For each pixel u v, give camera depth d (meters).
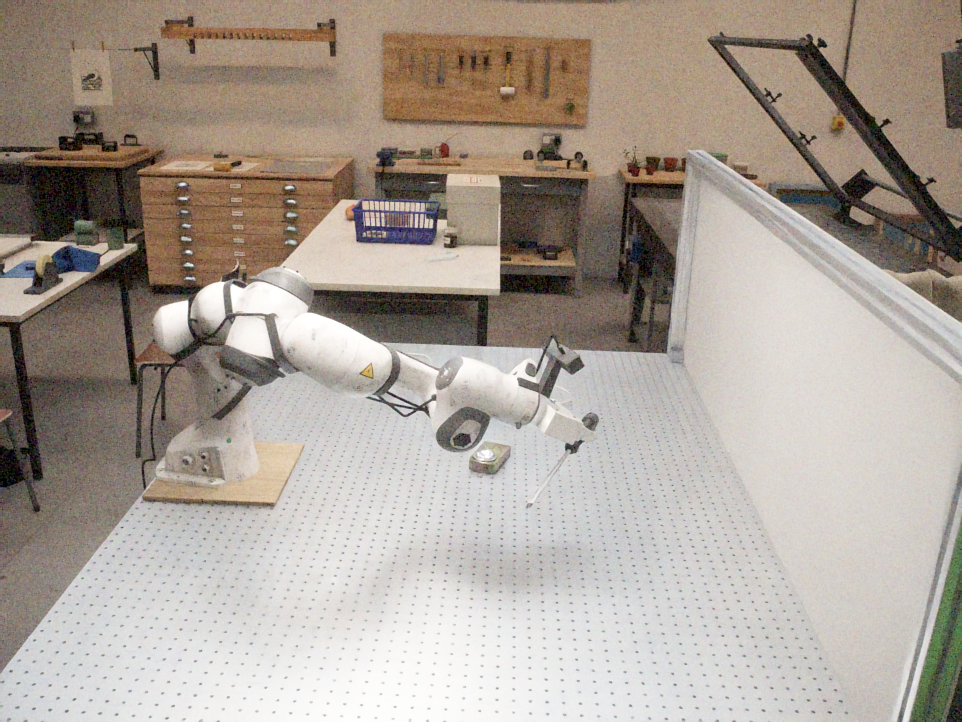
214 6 6.375
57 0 6.377
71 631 1.454
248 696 1.329
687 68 6.457
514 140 6.660
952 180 6.686
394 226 4.188
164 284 6.211
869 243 4.375
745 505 1.918
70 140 6.721
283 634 1.469
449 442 1.649
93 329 5.519
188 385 4.720
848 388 1.415
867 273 1.318
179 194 5.973
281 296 1.556
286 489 1.928
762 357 1.899
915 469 1.170
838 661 1.402
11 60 6.526
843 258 1.374
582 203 6.218
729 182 2.078
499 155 6.700
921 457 1.155
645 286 5.118
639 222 4.963
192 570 1.632
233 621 1.497
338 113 6.618
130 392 4.608
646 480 2.014
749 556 1.730
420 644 1.457
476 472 2.028
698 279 2.568
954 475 0.988
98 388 4.645
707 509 1.898
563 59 6.425
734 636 1.497
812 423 1.575
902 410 1.217
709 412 2.368
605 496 1.940
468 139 6.665
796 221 1.657
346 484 1.957
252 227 6.041
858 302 1.286
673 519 1.855
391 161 6.195
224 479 1.912
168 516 1.810
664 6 6.316
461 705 1.327
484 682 1.376
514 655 1.438
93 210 6.903
